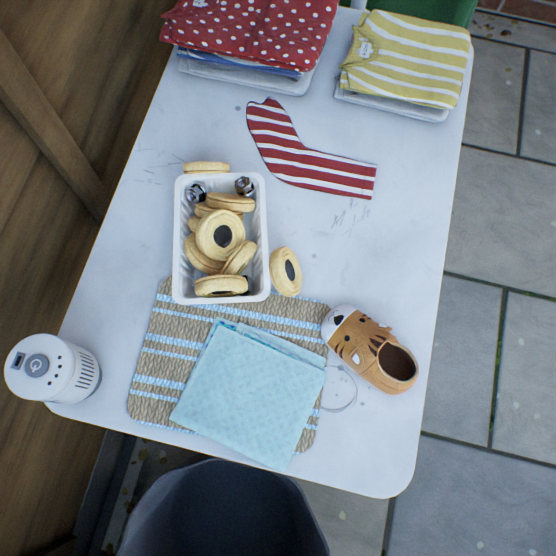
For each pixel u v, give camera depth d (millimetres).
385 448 520
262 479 1168
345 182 615
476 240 1396
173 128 636
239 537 1129
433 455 1206
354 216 605
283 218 601
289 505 1142
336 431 523
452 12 895
